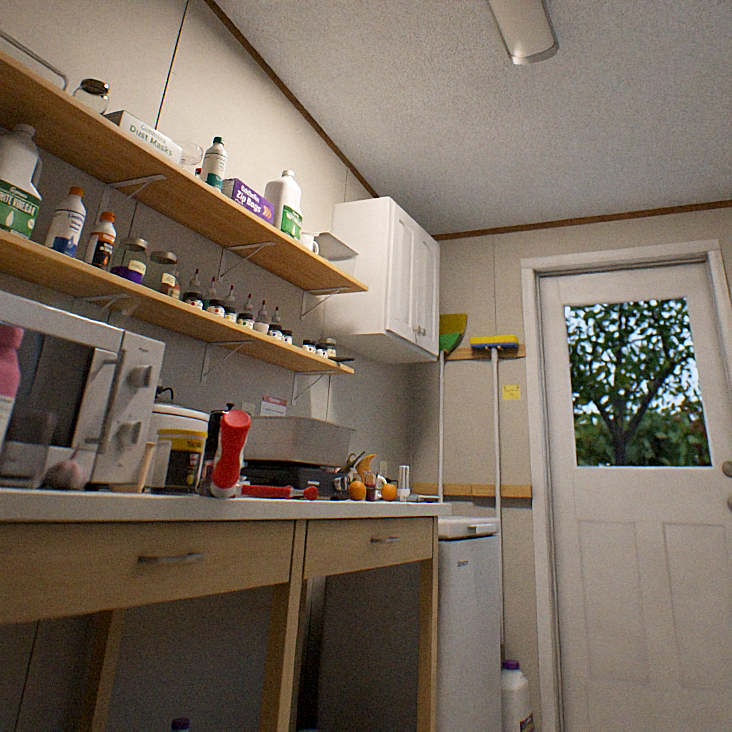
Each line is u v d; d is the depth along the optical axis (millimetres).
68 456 1037
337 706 2044
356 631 2126
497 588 2514
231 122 2377
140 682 1614
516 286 3473
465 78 2636
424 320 3005
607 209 3404
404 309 2810
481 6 2306
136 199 1879
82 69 1779
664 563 2746
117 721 1532
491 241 3643
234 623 1963
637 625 2686
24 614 832
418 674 1916
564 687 2680
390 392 3237
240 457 1175
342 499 1750
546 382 3281
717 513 2754
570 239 3474
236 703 1909
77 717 1440
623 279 3363
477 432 3210
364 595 2168
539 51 2398
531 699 2630
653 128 2808
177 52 2152
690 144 2879
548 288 3496
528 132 2902
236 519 1186
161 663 1685
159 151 1684
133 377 1178
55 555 888
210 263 2145
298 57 2610
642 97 2643
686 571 2705
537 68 2547
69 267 1409
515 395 3219
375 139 3037
